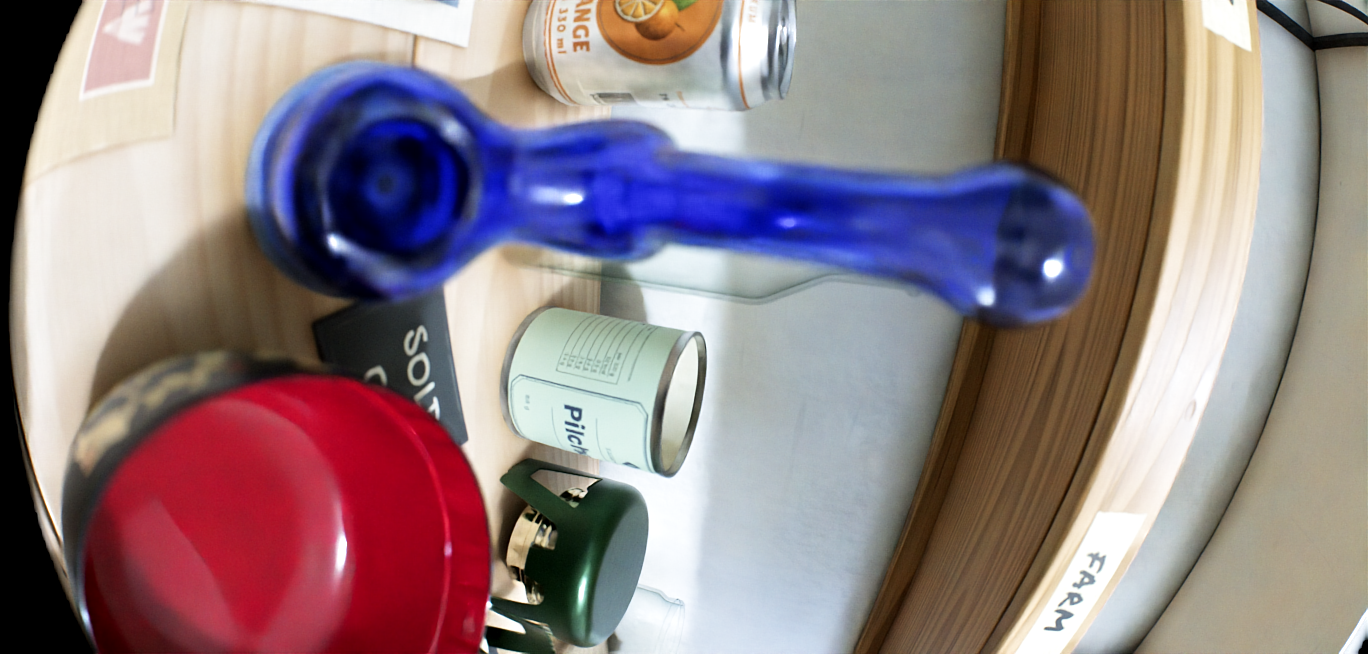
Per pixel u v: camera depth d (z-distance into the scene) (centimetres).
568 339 23.1
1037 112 22.7
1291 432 20.3
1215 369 11.7
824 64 26.7
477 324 20.5
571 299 28.6
